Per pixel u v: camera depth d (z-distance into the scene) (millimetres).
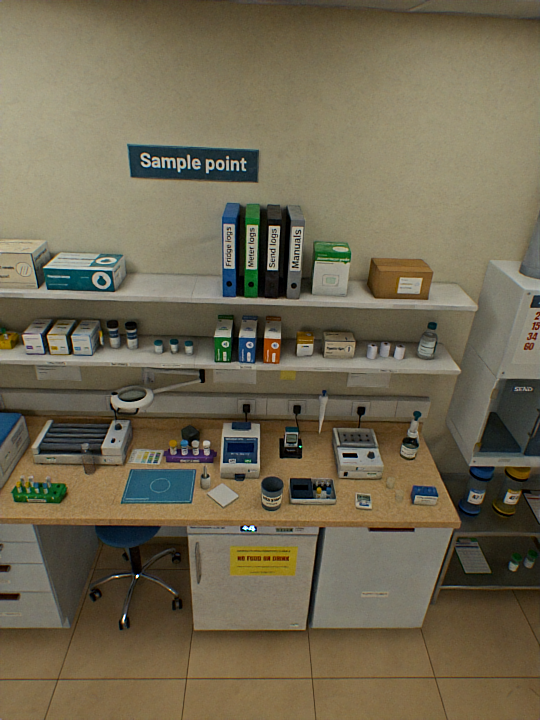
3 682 2297
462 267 2161
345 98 1818
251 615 2424
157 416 2524
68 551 2479
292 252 1853
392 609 2425
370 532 2141
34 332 2051
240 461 2217
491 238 2099
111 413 2507
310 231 2064
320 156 1917
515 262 2124
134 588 2590
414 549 2205
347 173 1951
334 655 2470
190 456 2308
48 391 2394
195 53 1735
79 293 1907
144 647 2464
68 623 2511
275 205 1977
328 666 2423
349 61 1759
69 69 1749
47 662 2382
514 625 2649
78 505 2069
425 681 2382
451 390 2490
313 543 2171
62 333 2054
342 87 1800
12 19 1672
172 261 2113
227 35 1711
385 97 1820
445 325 2303
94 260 1973
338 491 2204
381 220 2048
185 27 1696
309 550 2194
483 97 1828
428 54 1755
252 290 1926
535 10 1548
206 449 2303
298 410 2429
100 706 2228
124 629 2522
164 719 2194
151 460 2323
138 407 2110
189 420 2515
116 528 2387
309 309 2244
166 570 2848
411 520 2077
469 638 2576
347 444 2328
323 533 2174
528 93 1826
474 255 2135
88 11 1666
